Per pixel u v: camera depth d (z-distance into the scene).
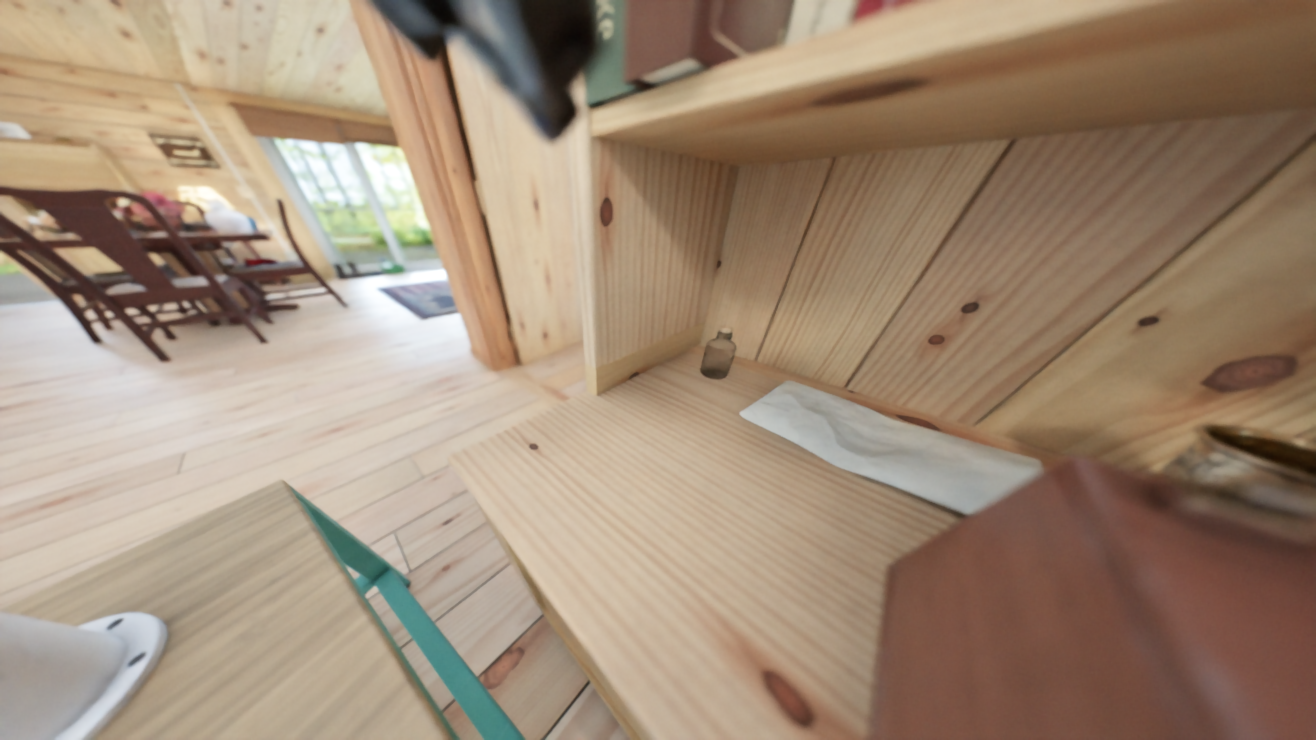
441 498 0.822
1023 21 0.095
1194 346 0.225
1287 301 0.196
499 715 0.396
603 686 0.405
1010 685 0.093
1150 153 0.205
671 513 0.238
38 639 0.198
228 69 2.330
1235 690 0.059
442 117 0.908
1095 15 0.089
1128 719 0.067
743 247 0.415
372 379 1.417
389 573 0.553
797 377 0.435
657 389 0.407
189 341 1.850
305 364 1.561
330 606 0.269
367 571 0.526
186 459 0.957
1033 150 0.234
